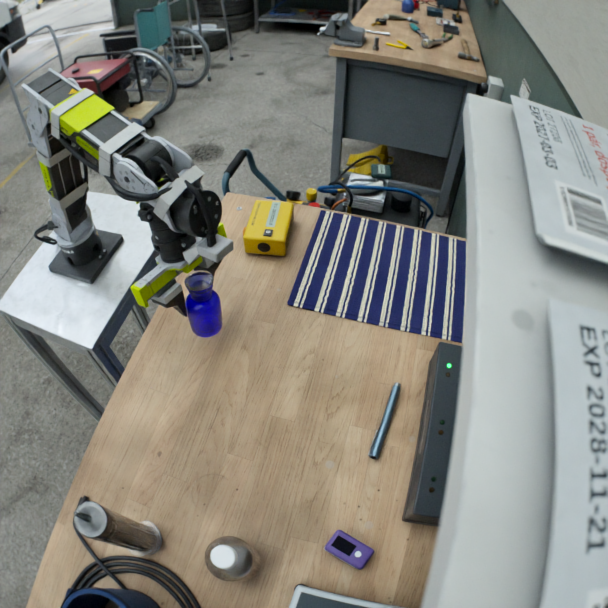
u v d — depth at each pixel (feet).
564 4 2.140
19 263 6.660
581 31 1.898
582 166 0.862
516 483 0.471
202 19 13.934
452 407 1.938
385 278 2.744
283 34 14.021
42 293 2.698
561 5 2.203
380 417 2.165
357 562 1.600
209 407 2.179
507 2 4.012
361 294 2.660
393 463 2.006
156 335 2.448
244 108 9.942
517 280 0.685
